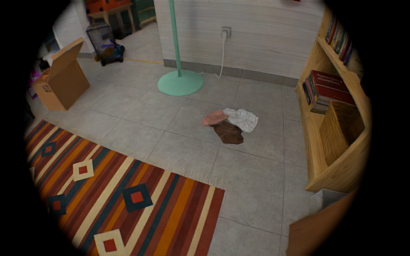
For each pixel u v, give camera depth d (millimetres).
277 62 1085
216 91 1152
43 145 834
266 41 1013
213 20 1036
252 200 617
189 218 576
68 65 1028
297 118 932
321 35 802
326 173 505
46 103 1025
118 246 503
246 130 872
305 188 628
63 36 1614
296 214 564
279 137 836
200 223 563
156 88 1206
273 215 570
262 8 881
